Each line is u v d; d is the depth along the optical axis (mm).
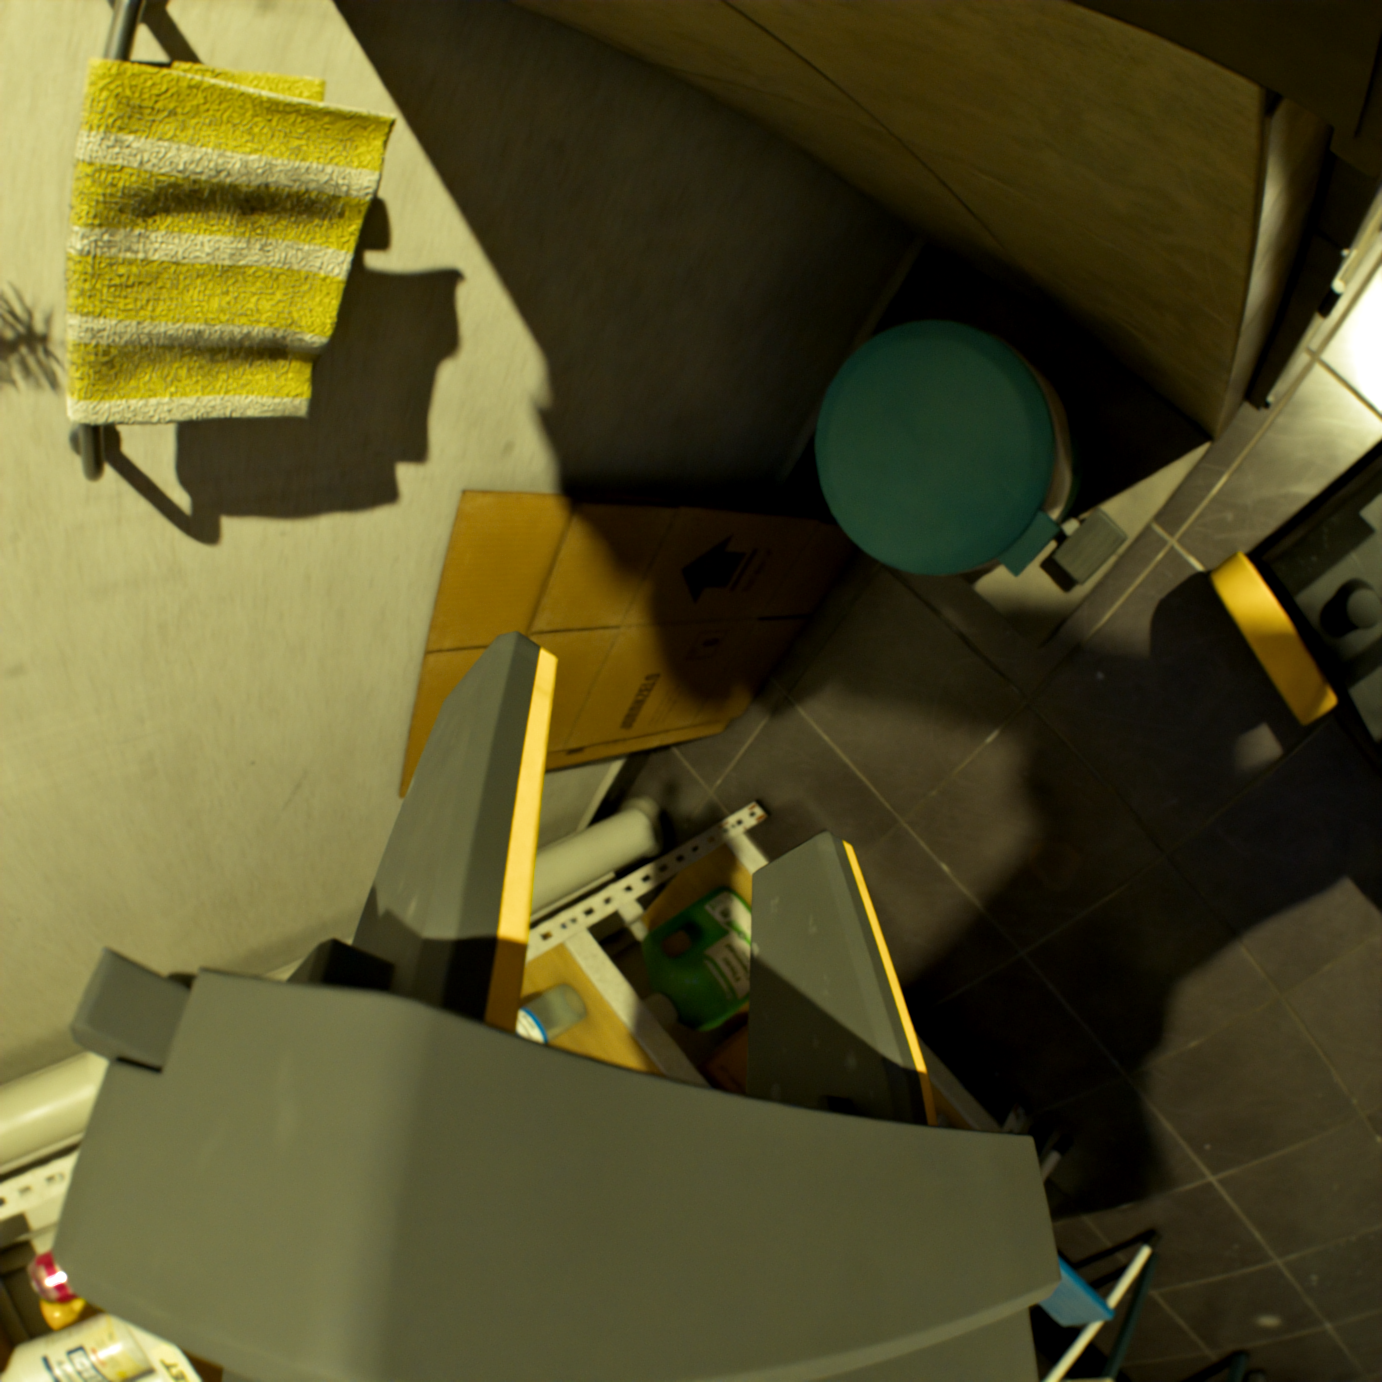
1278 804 644
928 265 694
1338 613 419
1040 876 907
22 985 546
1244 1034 706
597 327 532
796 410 830
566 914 928
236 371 299
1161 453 586
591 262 472
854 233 620
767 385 750
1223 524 628
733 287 589
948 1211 54
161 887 650
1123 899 821
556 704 895
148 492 362
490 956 53
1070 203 200
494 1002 50
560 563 695
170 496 377
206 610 468
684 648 954
